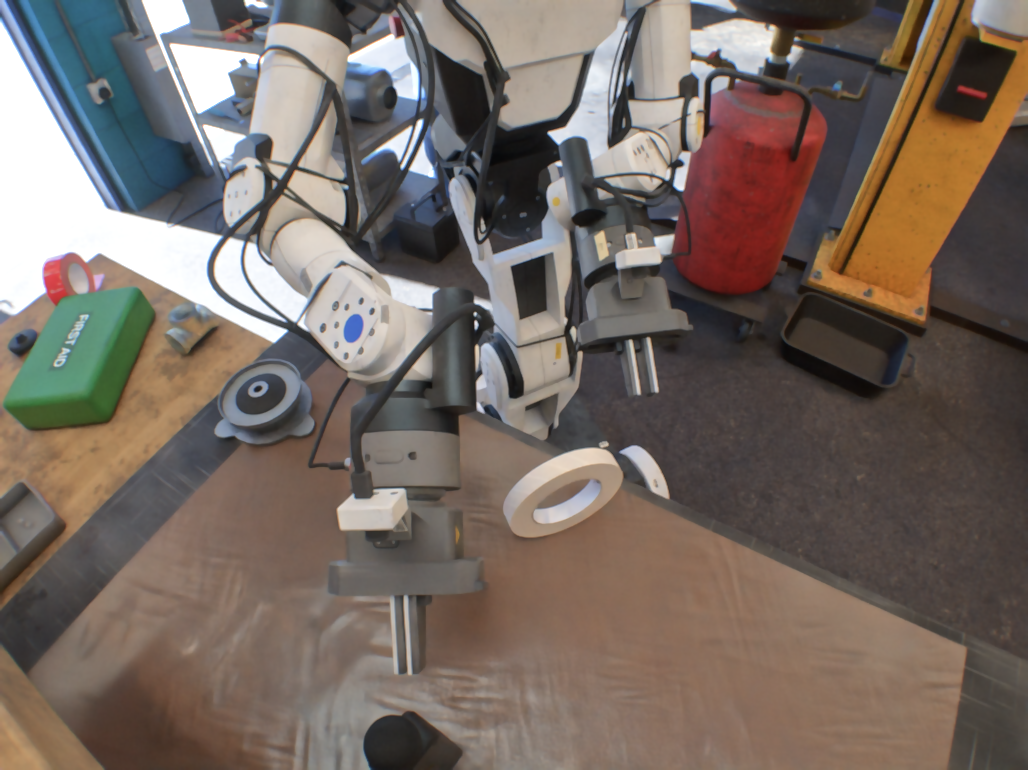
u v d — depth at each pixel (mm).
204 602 578
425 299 2207
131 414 808
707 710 502
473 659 539
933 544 1505
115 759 477
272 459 691
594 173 627
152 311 928
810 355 1846
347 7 590
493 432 707
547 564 598
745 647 536
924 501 1591
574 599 574
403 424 413
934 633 530
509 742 492
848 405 1824
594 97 3317
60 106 2268
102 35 2210
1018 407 1791
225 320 929
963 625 1357
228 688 522
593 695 515
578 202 593
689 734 490
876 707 492
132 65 2308
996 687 492
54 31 2031
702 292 1977
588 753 484
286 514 643
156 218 2684
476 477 668
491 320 443
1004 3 1168
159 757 480
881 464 1678
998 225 2463
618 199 542
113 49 2281
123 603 576
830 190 2637
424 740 363
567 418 1620
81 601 577
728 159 1547
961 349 1967
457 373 420
